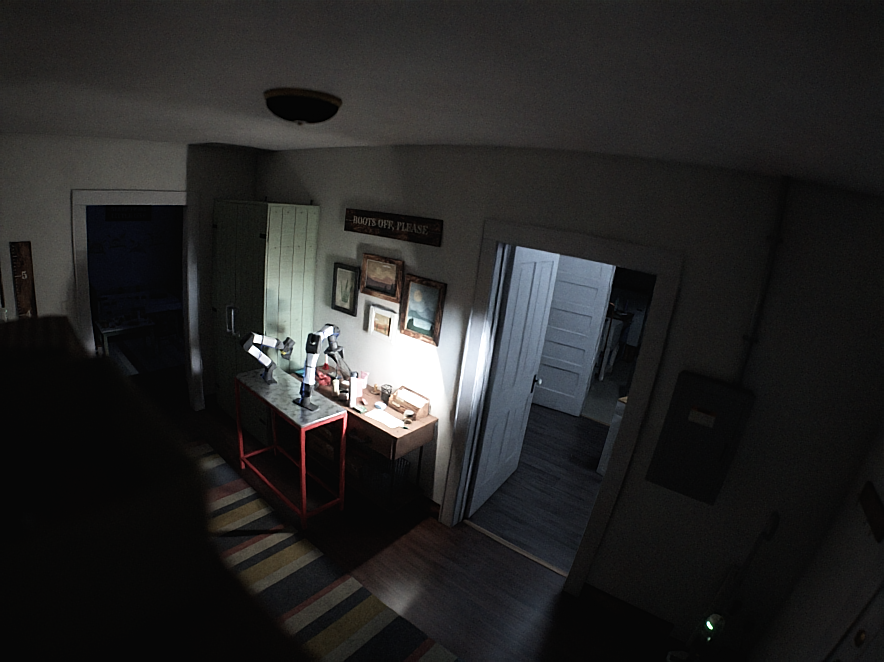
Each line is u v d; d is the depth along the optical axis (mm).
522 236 2321
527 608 2320
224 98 1594
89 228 5647
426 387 2937
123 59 1009
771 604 1699
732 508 1815
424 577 2500
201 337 3899
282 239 3157
